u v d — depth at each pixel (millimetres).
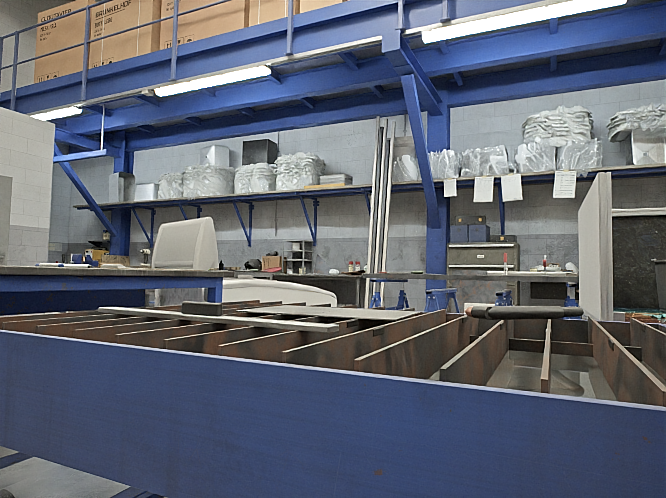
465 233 5607
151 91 5854
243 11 5317
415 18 4398
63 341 699
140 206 8192
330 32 4790
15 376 745
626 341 1170
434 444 452
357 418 488
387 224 5728
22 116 5898
